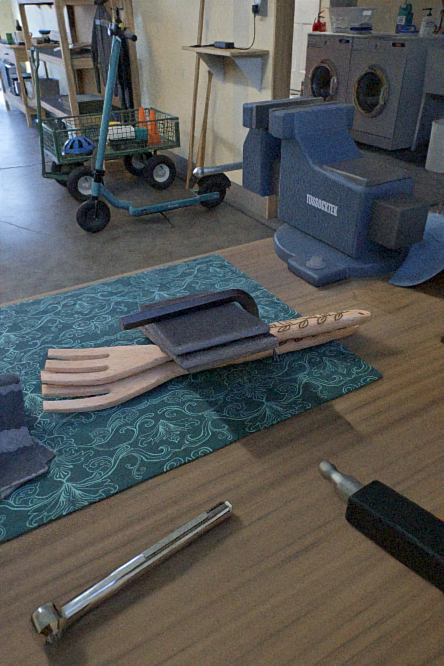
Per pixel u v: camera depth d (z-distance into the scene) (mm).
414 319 526
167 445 377
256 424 395
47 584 289
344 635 264
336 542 309
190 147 3646
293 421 399
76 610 266
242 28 2998
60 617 258
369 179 559
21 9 5258
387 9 5308
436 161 4183
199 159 3627
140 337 500
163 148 3736
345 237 599
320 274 581
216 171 759
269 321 523
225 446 377
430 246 638
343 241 604
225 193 3506
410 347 483
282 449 374
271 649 258
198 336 391
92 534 316
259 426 393
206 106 3478
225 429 391
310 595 282
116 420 400
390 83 4588
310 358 468
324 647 259
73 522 323
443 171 4193
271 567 296
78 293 578
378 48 4587
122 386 425
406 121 4735
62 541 312
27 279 2642
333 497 337
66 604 268
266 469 358
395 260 614
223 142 3551
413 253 633
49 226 3275
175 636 264
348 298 565
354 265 599
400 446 376
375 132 4897
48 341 496
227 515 319
